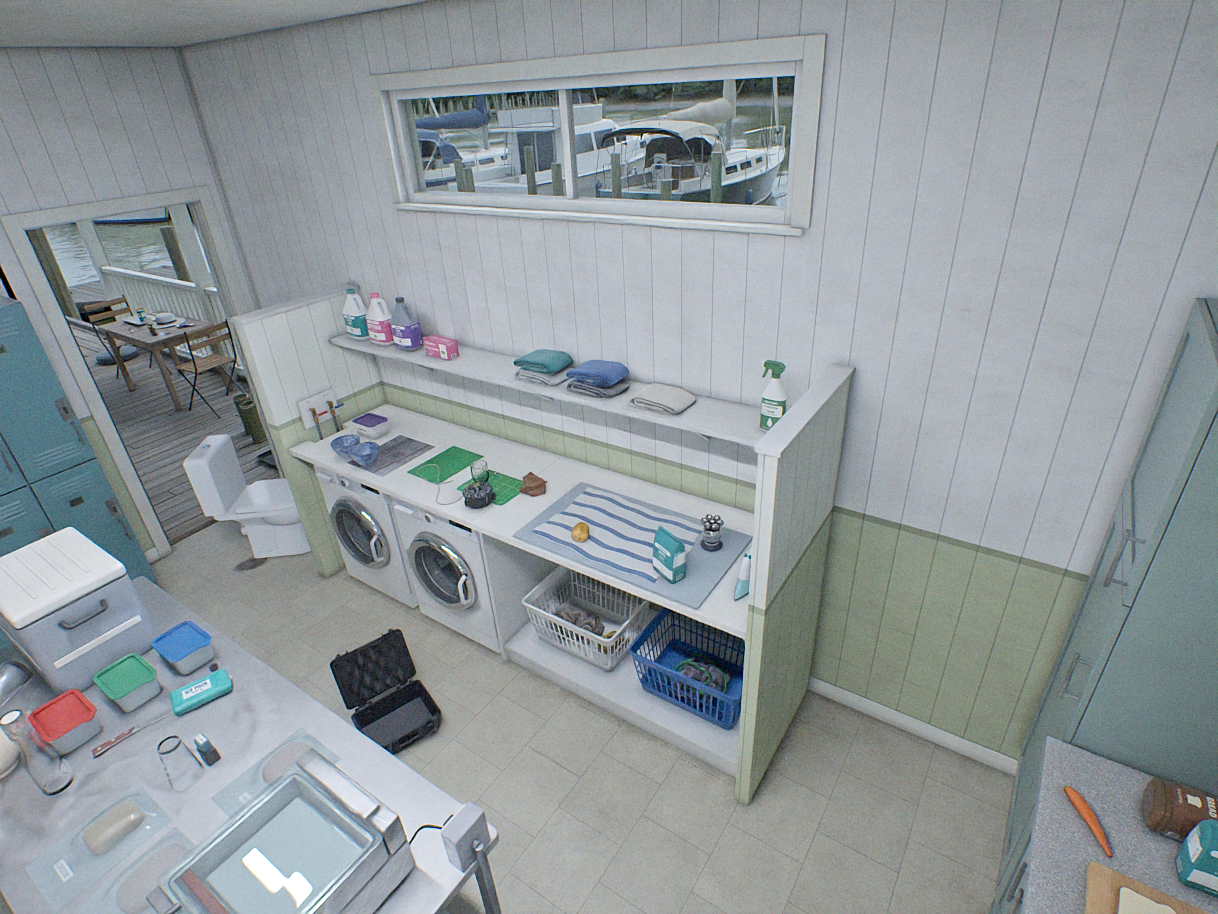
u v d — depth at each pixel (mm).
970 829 2503
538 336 3126
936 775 2706
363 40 2942
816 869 2408
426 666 3376
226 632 3666
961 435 2222
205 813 1756
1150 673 1603
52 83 3311
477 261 3138
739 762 2541
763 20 2014
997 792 2626
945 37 1783
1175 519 1431
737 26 2062
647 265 2624
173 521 4697
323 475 3612
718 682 2978
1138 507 1740
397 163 3176
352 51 3007
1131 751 1716
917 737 2867
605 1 2260
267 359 3403
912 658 2723
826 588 2816
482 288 3197
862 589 2715
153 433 6020
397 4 2682
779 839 2512
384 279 3589
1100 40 1612
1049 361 1979
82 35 2942
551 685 3228
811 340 2375
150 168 3757
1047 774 1722
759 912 2292
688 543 2673
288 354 3492
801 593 2511
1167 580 1492
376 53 2932
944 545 2428
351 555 3785
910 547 2510
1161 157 1642
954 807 2583
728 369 2622
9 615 1961
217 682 2115
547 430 3376
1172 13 1522
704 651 3146
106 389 7070
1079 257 1827
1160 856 1524
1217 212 1627
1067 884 1485
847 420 2431
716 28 2099
